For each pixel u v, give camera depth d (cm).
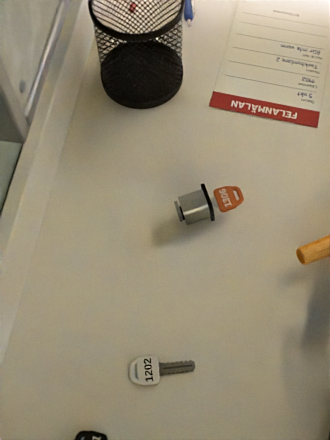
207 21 58.7
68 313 44.7
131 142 52.0
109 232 47.9
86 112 53.7
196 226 47.9
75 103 54.2
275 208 48.5
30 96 32.6
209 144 51.7
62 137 51.2
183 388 41.9
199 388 41.9
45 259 46.9
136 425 40.8
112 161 51.1
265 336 43.5
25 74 31.8
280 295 45.0
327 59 55.8
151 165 50.8
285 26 57.9
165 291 45.4
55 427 40.9
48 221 48.5
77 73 53.4
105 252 47.0
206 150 51.4
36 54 33.1
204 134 52.2
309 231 47.5
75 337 43.8
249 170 50.3
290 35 57.3
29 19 31.3
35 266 46.6
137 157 51.2
